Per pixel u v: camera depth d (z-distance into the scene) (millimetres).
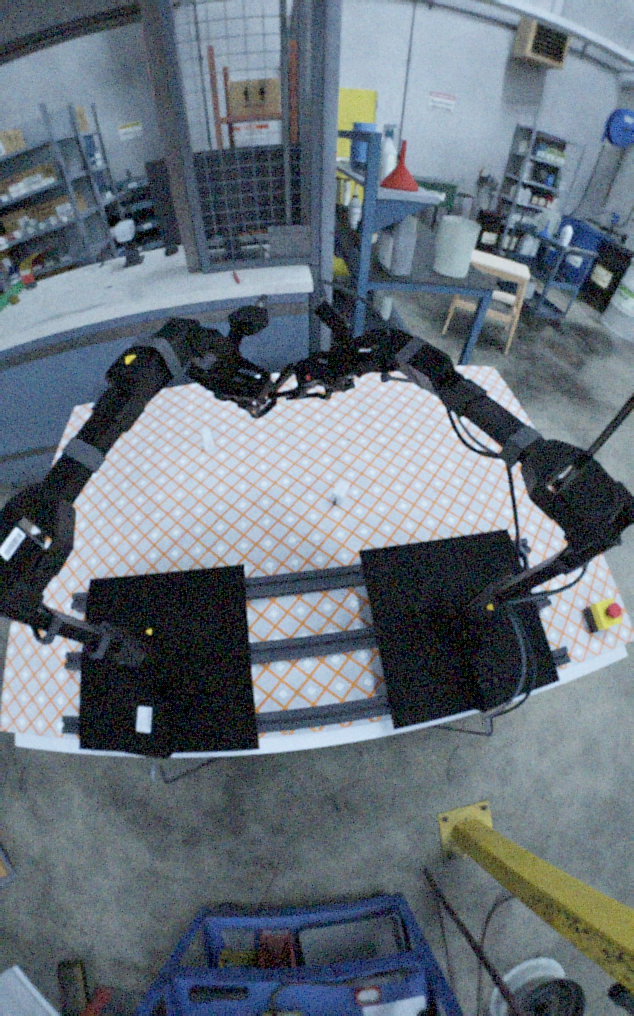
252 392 450
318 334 1359
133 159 2673
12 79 1371
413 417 1039
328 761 1167
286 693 640
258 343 1272
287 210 918
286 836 1005
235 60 1926
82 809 971
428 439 993
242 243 1217
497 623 592
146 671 532
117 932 700
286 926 727
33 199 1693
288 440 975
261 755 1170
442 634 645
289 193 886
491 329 2805
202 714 571
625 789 1011
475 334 1573
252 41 1766
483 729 1221
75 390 1275
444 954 714
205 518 839
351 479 909
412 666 629
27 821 890
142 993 555
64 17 274
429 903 847
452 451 972
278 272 1058
